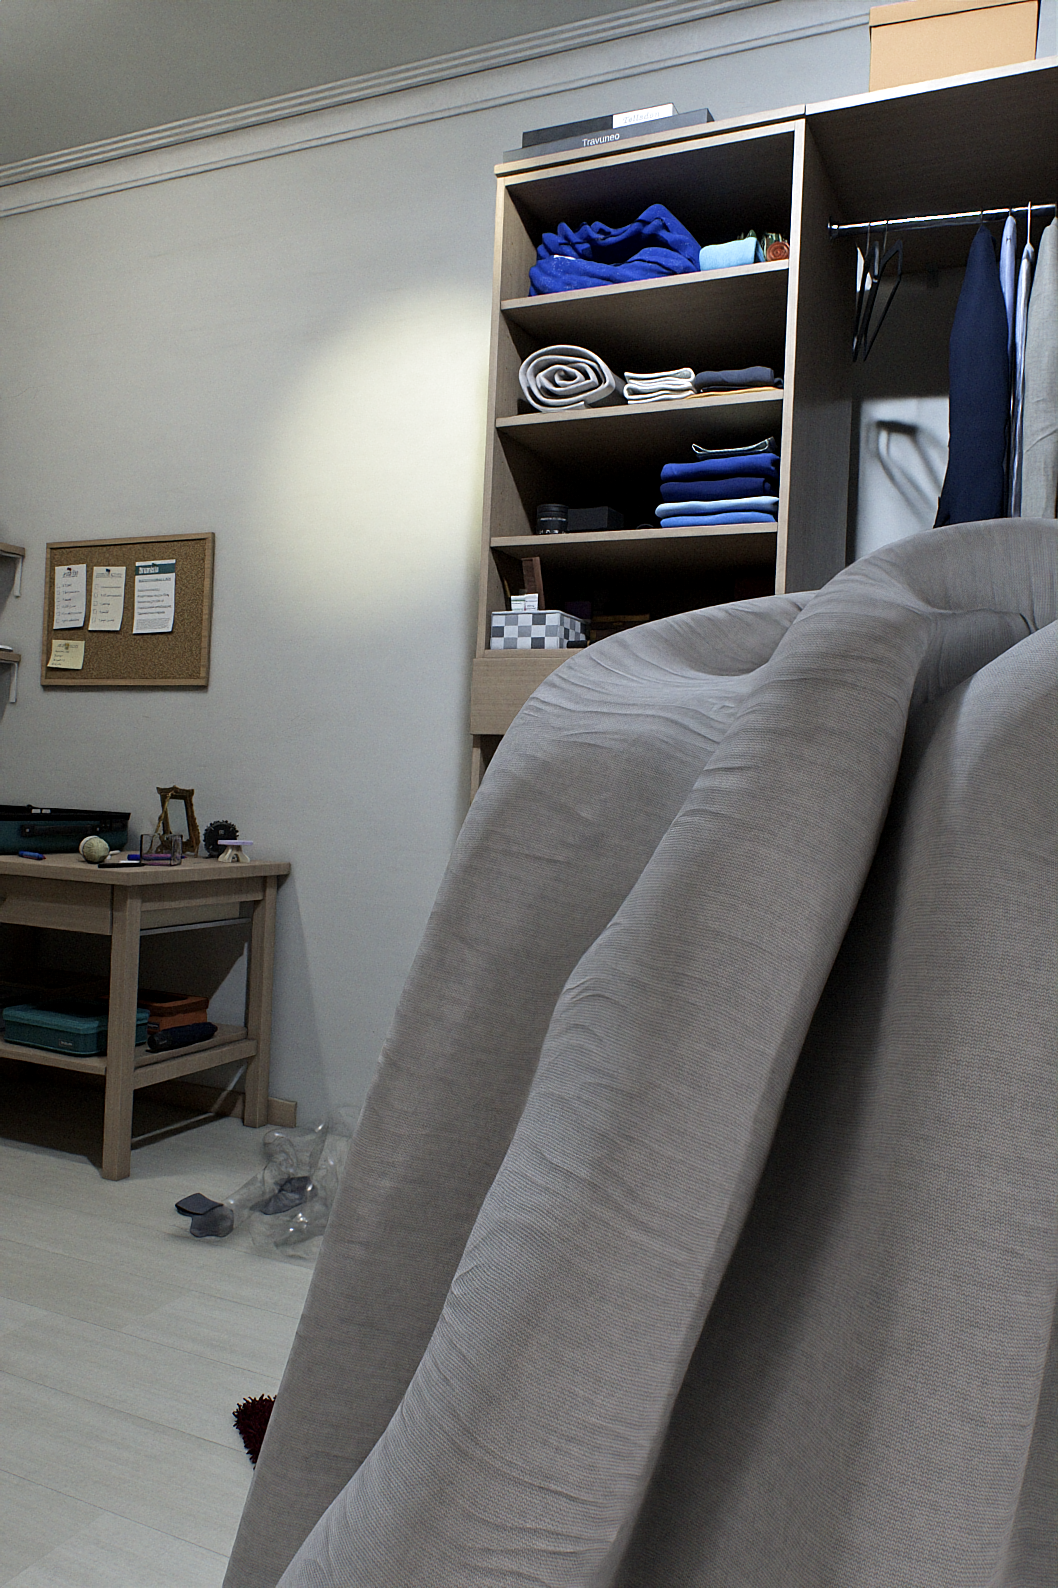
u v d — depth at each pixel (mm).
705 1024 265
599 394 2367
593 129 2358
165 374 3501
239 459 3383
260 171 3368
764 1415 278
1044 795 265
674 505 2273
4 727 3752
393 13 2840
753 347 2561
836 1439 240
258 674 3344
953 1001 251
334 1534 269
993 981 249
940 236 2599
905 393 2788
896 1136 250
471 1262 280
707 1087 262
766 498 2211
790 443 2165
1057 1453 261
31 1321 2048
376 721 3180
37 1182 2742
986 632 332
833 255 2431
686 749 345
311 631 3271
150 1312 2103
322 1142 3145
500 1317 260
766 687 296
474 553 3064
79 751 3619
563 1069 290
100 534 3597
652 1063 266
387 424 3180
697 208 2474
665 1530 283
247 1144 3099
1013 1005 246
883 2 2635
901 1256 242
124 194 3579
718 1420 286
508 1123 339
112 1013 2783
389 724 3163
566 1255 257
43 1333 2006
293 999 3277
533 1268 261
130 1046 2795
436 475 3115
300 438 3297
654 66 2866
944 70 2132
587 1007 291
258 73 3105
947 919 258
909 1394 233
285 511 3314
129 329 3562
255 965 3253
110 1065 2783
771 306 2345
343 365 3241
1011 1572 256
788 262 2175
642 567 2570
